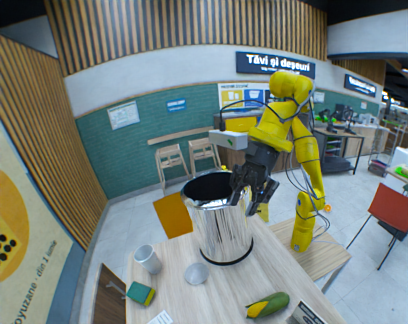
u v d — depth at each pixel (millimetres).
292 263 617
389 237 1591
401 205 940
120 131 1811
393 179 2131
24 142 540
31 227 612
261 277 573
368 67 2806
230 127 2076
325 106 3139
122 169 2135
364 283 1198
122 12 778
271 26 1692
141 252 556
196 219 480
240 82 2202
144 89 1652
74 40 680
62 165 1105
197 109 2200
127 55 1216
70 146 1263
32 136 620
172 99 1935
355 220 1863
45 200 824
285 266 607
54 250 830
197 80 1925
